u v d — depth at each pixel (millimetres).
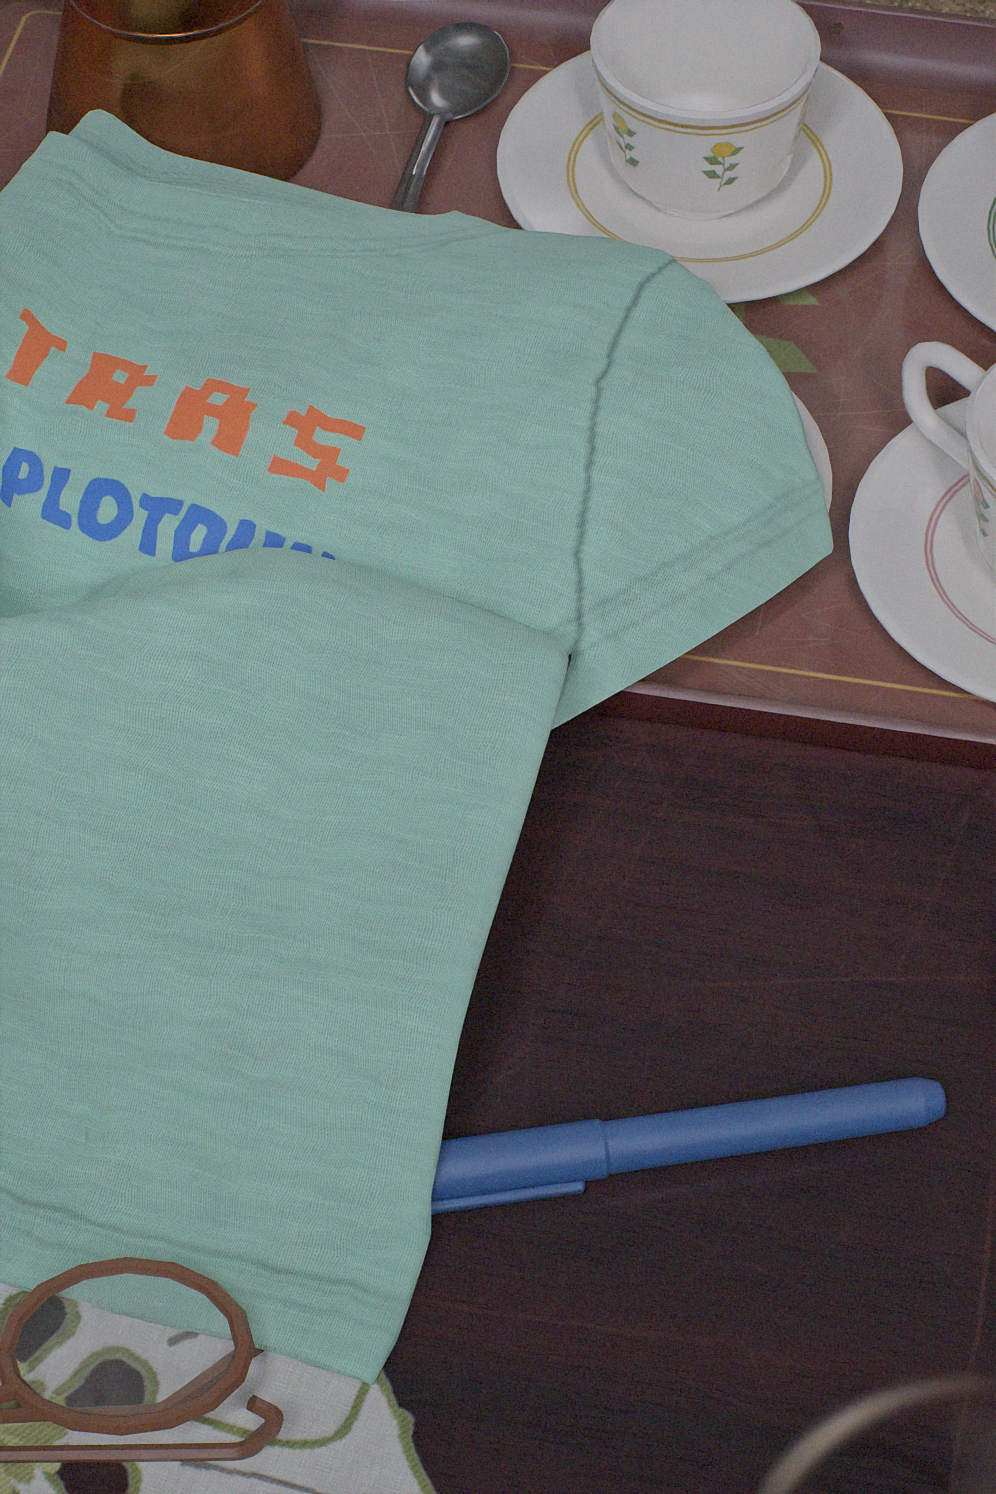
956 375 869
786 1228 778
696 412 846
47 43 1029
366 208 928
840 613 886
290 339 869
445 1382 755
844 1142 792
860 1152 791
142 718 794
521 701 806
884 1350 759
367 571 821
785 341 948
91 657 792
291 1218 770
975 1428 746
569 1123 782
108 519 856
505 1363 757
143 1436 746
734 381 853
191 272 885
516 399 849
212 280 883
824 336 949
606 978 821
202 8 935
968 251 953
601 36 943
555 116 988
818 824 850
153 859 792
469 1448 744
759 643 880
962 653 861
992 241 959
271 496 852
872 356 944
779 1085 802
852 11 1011
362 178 990
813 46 939
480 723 805
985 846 845
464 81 1015
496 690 807
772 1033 811
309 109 989
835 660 877
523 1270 772
